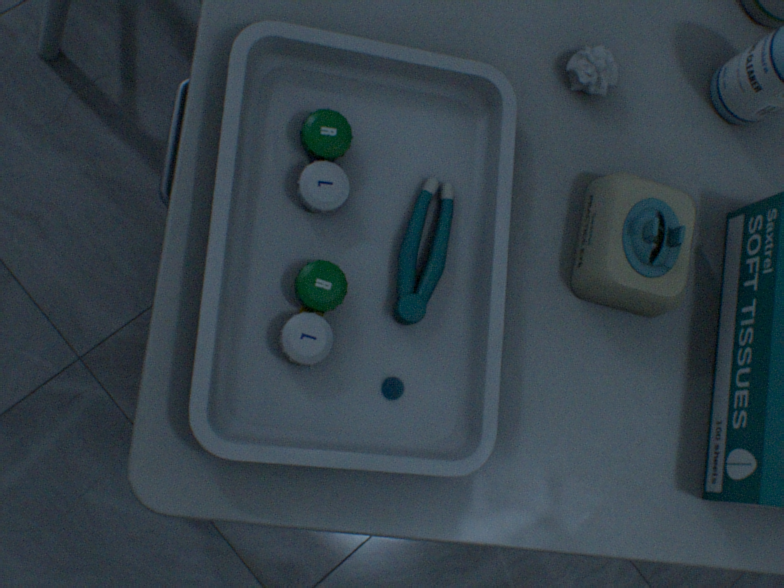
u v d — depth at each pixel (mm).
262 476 637
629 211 698
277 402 643
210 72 666
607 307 728
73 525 1302
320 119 659
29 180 1349
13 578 1272
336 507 648
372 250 677
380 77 695
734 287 739
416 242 673
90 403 1330
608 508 705
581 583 1499
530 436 695
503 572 1465
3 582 1268
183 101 720
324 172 654
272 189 662
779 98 724
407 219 687
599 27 761
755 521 738
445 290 688
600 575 1510
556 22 750
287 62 677
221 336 634
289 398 645
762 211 723
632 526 708
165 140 1412
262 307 649
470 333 686
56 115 1372
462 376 682
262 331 646
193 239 646
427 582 1430
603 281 690
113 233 1372
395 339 672
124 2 1423
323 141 657
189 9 1450
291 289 656
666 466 723
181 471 622
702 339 747
